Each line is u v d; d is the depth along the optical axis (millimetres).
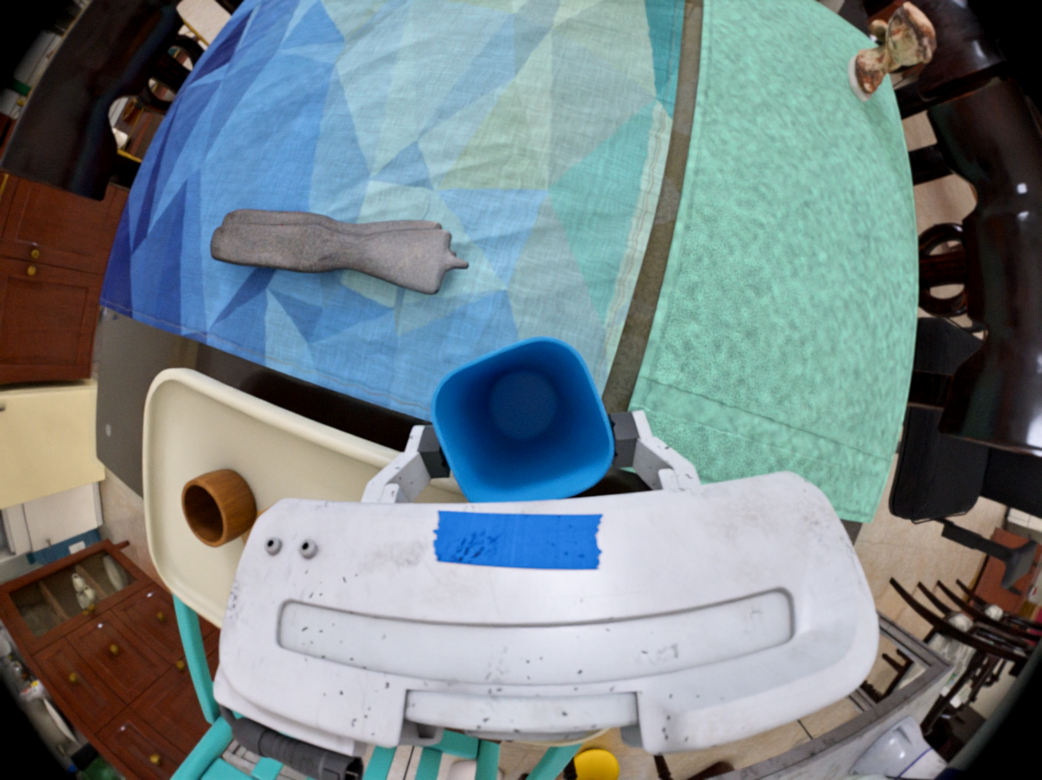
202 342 239
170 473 192
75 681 316
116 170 236
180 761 371
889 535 984
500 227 231
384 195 231
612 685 61
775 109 216
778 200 221
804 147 217
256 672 63
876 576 994
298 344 237
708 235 224
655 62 220
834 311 224
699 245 225
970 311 201
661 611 73
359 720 57
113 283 239
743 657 59
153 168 232
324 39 223
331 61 225
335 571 90
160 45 198
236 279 236
